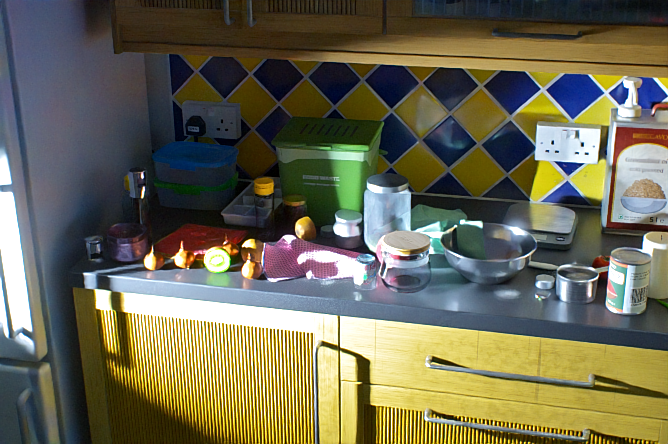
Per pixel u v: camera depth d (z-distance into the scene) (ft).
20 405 7.245
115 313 7.276
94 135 7.767
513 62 6.623
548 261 7.227
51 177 7.185
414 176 8.418
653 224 7.571
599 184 8.058
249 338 7.083
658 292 6.646
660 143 7.331
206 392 7.350
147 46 7.218
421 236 6.821
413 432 7.045
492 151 8.173
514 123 8.044
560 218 7.766
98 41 7.703
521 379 6.656
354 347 6.877
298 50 6.955
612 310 6.507
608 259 6.905
